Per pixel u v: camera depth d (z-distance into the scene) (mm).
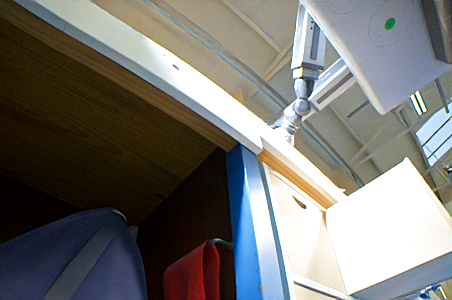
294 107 801
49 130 685
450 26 512
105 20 446
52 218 875
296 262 493
